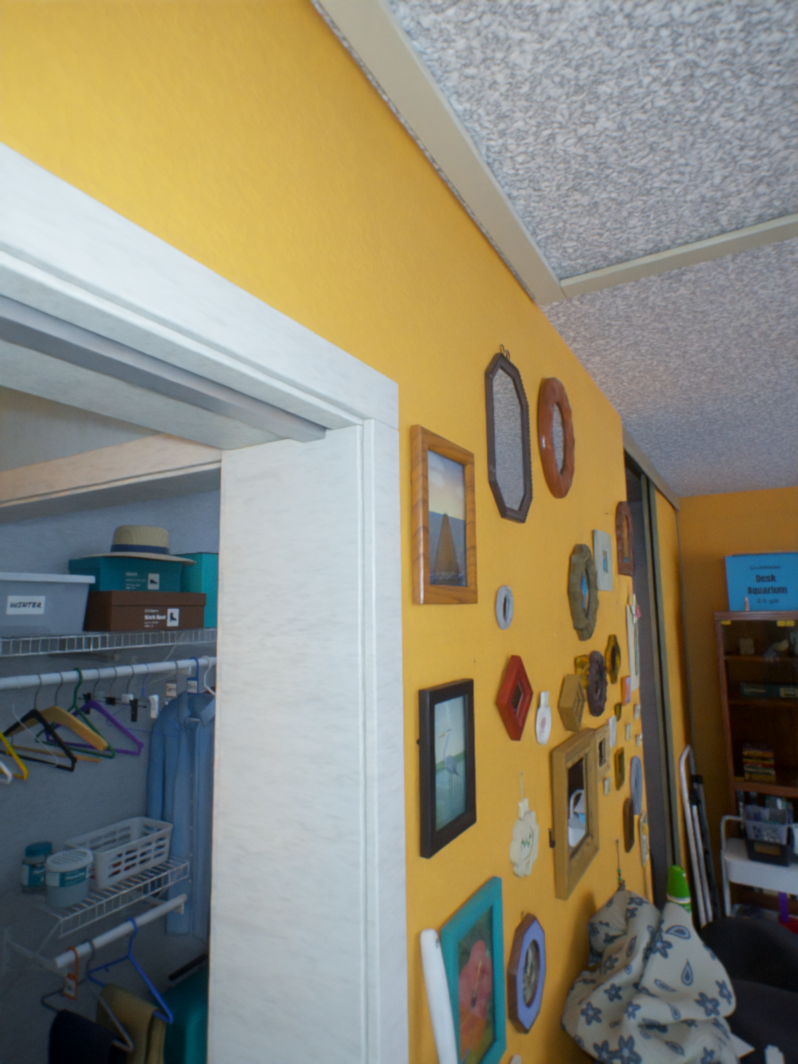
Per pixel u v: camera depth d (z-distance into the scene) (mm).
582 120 806
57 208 362
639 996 1001
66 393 552
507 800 931
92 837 2030
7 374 507
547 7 653
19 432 1131
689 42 696
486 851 850
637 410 1999
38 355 470
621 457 2020
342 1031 588
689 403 1937
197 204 478
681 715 3086
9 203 338
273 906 645
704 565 3528
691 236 1064
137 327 426
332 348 598
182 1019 2056
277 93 577
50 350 438
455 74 734
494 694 920
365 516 644
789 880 2513
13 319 392
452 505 823
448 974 701
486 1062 767
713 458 2674
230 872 681
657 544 2792
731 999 1042
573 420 1486
